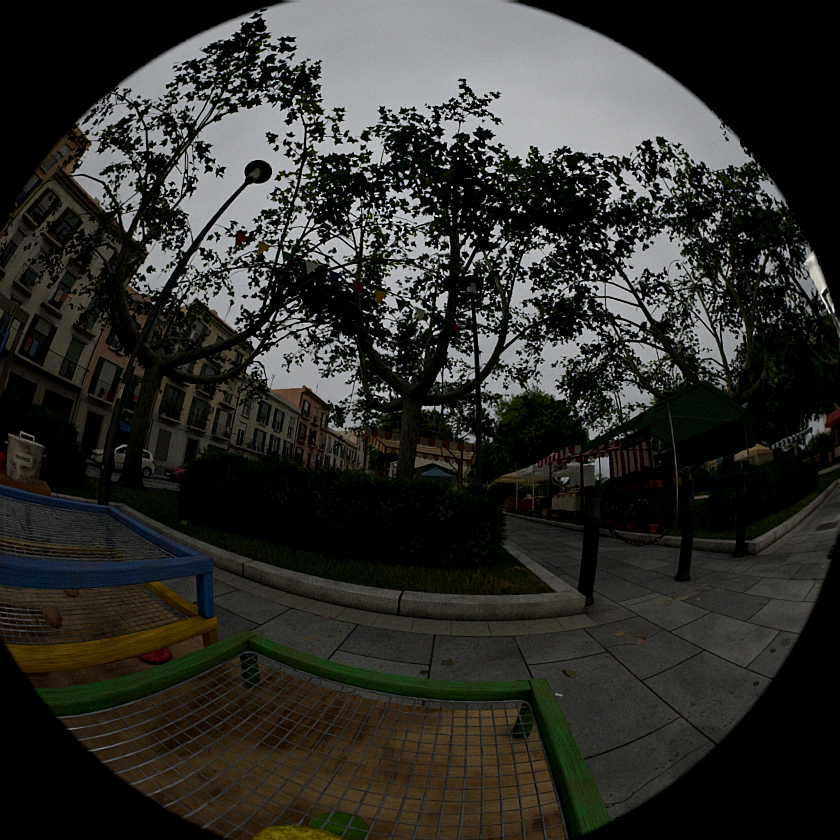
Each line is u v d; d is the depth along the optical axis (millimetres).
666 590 1071
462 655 905
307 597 1464
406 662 856
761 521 1165
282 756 96
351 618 1257
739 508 1082
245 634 214
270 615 1113
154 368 4033
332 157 2645
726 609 458
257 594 1340
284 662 193
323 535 2371
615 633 813
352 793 66
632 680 428
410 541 2244
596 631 899
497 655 876
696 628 501
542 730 94
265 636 891
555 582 1537
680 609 750
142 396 3900
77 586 78
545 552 3179
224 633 806
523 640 982
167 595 231
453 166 2559
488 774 85
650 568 1639
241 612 1054
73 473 1779
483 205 3778
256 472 2683
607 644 745
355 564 2005
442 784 80
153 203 4321
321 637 996
